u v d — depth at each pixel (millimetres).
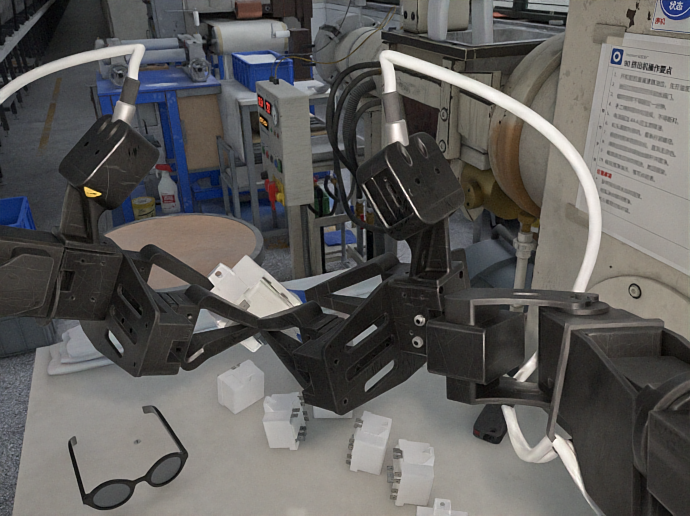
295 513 653
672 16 559
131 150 342
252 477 699
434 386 840
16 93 5408
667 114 590
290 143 1632
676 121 582
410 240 321
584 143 704
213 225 1481
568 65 706
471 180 1195
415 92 1285
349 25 1978
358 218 1700
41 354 932
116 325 367
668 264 622
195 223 1495
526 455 296
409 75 1298
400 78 1340
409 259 2798
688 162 578
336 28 1945
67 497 681
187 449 742
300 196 1708
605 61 651
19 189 3796
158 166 2965
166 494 681
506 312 327
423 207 305
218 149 2872
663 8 566
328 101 1541
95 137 356
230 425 779
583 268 301
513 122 1001
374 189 315
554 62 979
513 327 317
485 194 1155
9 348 2160
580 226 736
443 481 688
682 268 607
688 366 230
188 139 3044
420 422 776
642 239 647
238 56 2793
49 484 699
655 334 251
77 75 7664
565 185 748
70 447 712
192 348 397
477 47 1089
